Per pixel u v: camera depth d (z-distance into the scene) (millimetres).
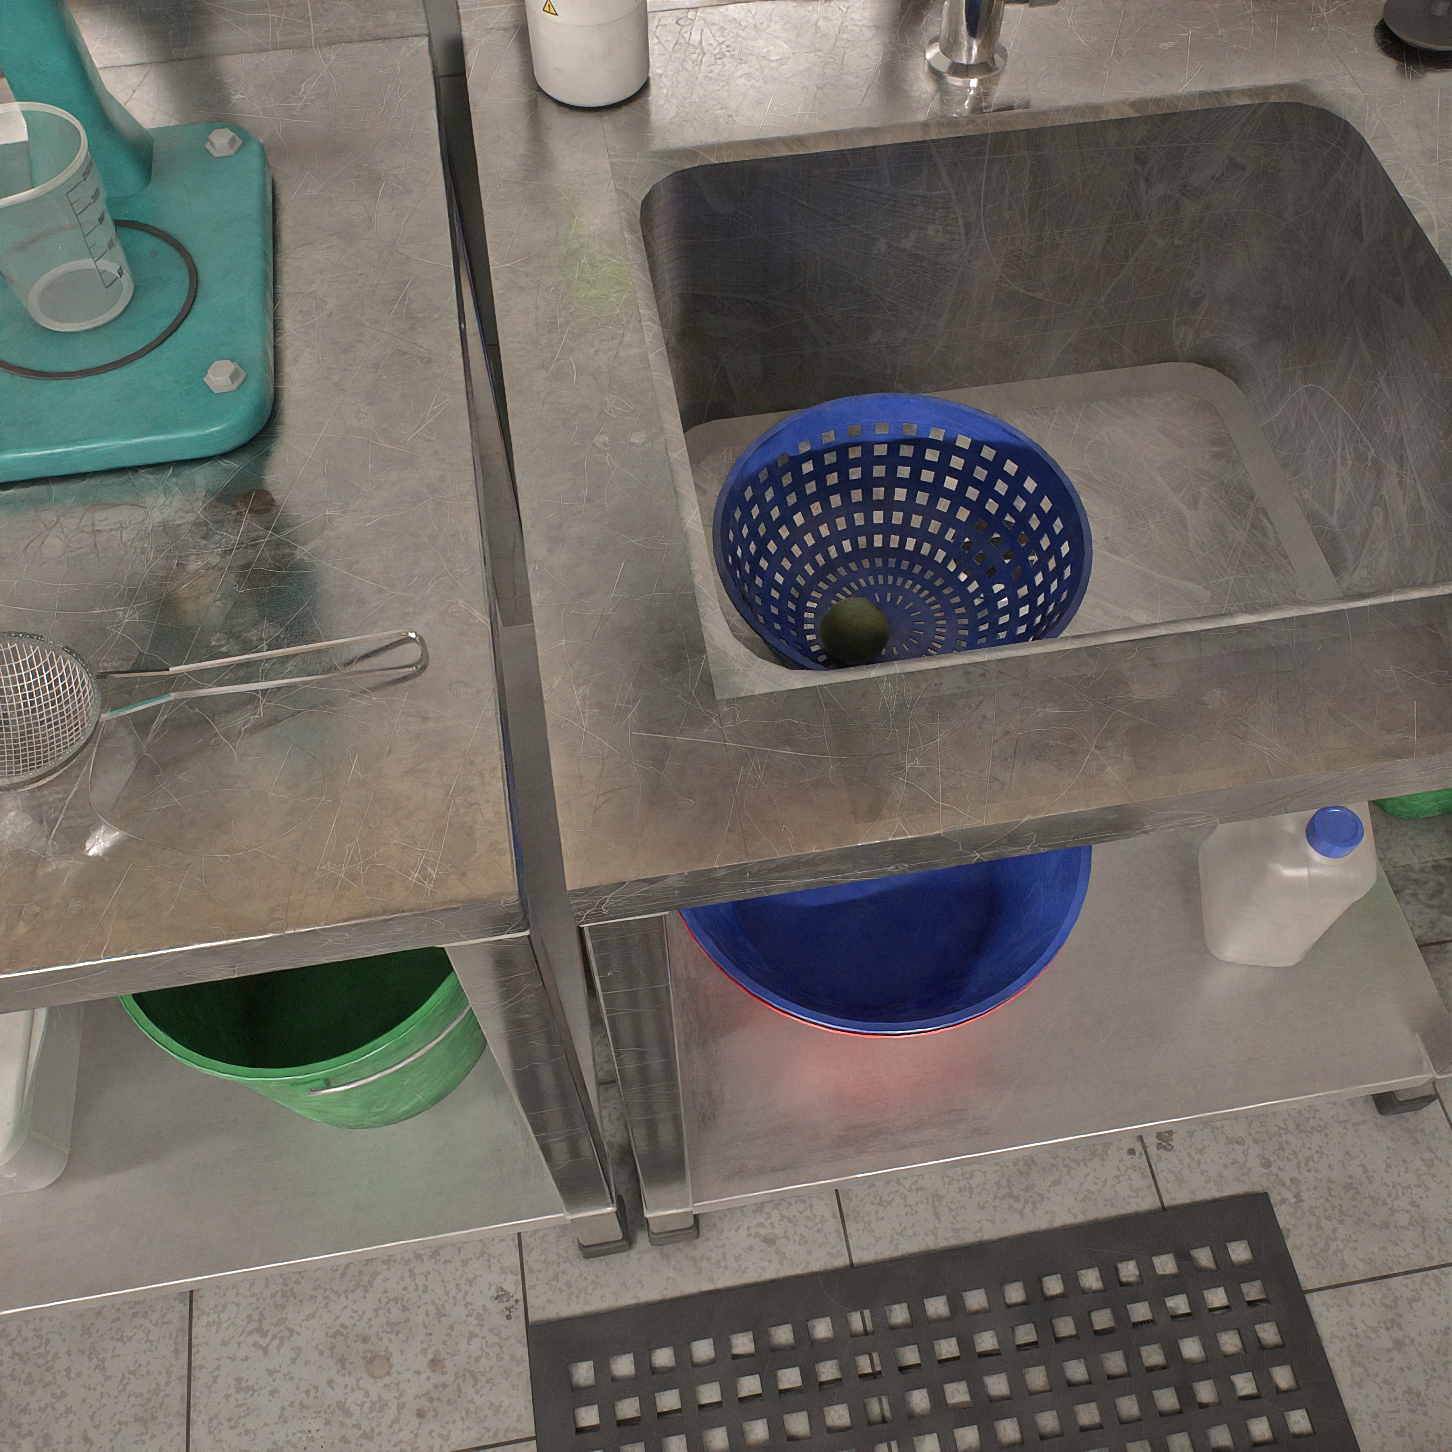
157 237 782
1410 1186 1318
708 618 675
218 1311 1261
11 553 695
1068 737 640
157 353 735
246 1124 1178
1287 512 1001
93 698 627
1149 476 1034
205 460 726
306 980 1235
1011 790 626
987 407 1060
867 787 627
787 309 967
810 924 1310
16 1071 1049
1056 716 646
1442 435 835
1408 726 643
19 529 702
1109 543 1002
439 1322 1256
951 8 859
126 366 731
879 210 909
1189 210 953
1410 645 667
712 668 660
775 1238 1294
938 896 1325
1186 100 883
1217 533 1007
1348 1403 1223
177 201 797
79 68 748
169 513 708
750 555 937
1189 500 1023
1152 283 1005
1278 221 957
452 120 1002
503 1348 1245
